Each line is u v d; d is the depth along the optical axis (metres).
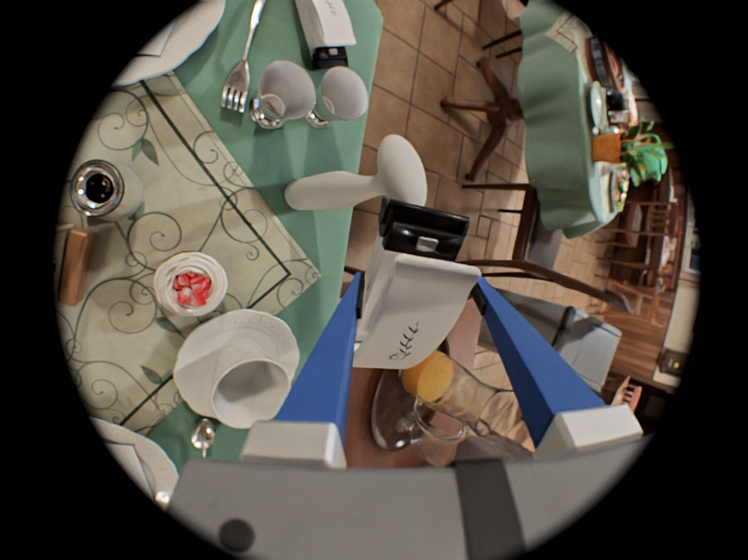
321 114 0.307
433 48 1.328
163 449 0.297
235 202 0.304
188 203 0.277
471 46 1.479
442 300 0.130
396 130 1.293
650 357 3.673
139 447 0.265
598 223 1.121
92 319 0.239
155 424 0.288
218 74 0.267
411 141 1.356
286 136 0.323
